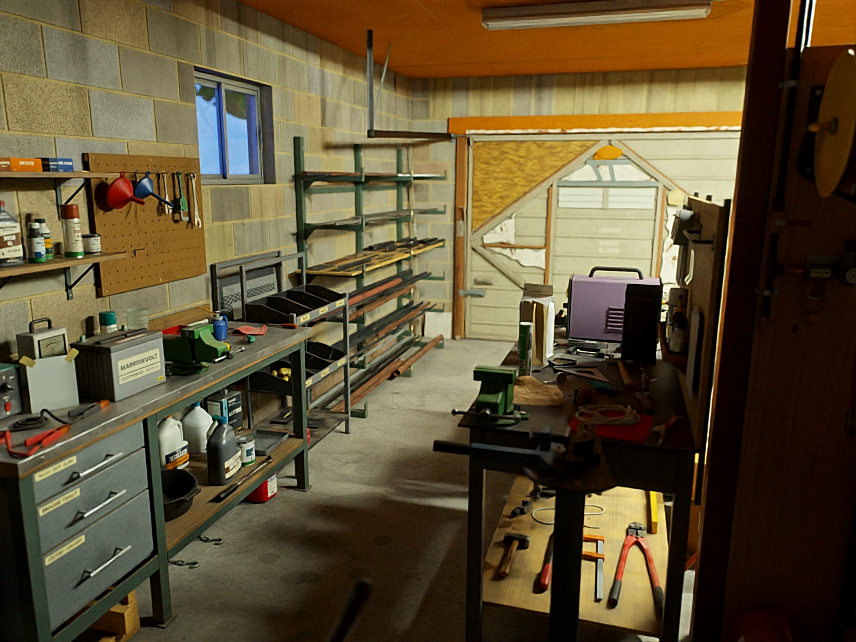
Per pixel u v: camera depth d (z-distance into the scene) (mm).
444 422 4723
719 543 2368
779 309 2155
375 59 5630
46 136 2633
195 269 3539
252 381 3791
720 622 2427
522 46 5035
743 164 2104
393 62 5771
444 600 2743
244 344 3178
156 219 3223
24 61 2518
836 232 2066
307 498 3600
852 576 2244
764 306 2138
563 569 1889
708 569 2398
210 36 3579
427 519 3387
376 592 2793
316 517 3400
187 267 3473
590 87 6307
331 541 3179
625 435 2076
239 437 3312
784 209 2093
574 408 2326
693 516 3065
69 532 2105
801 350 2161
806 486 2242
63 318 2767
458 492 3678
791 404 2203
